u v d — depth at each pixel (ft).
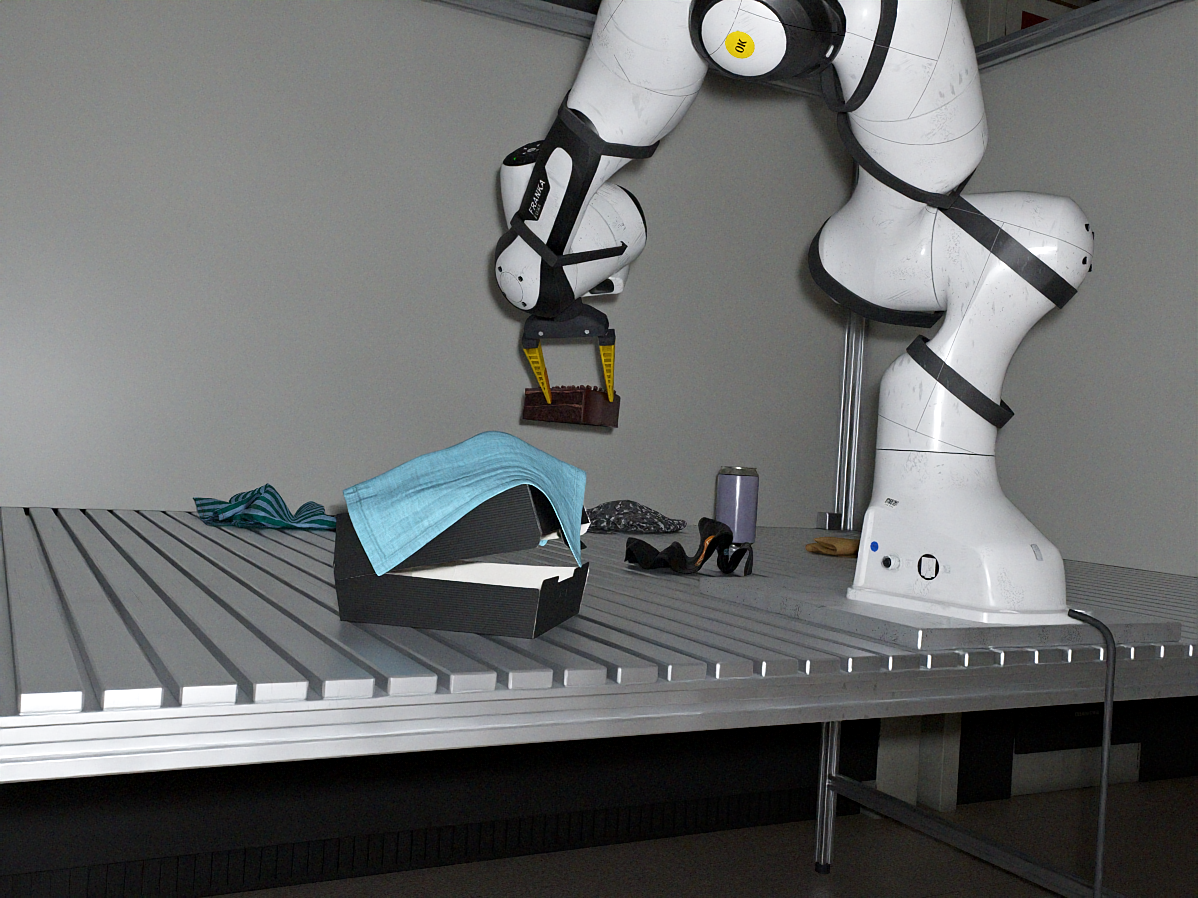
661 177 7.407
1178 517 5.924
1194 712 11.402
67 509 5.779
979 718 10.007
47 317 5.766
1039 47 6.767
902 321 3.724
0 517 5.370
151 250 5.983
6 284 5.677
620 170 7.265
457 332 6.787
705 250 7.583
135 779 6.659
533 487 2.784
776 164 7.829
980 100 3.147
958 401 3.437
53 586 3.405
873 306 3.664
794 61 2.900
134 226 5.941
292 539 4.900
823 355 8.072
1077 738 10.551
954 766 9.748
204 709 2.067
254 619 2.792
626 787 8.225
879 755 9.348
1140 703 10.952
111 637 2.454
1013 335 3.447
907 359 3.518
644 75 3.281
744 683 2.623
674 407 7.510
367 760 7.311
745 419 7.777
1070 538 6.502
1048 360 6.701
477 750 7.668
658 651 2.684
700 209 7.554
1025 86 6.963
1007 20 9.755
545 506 2.832
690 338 7.550
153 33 5.956
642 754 8.279
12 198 5.678
